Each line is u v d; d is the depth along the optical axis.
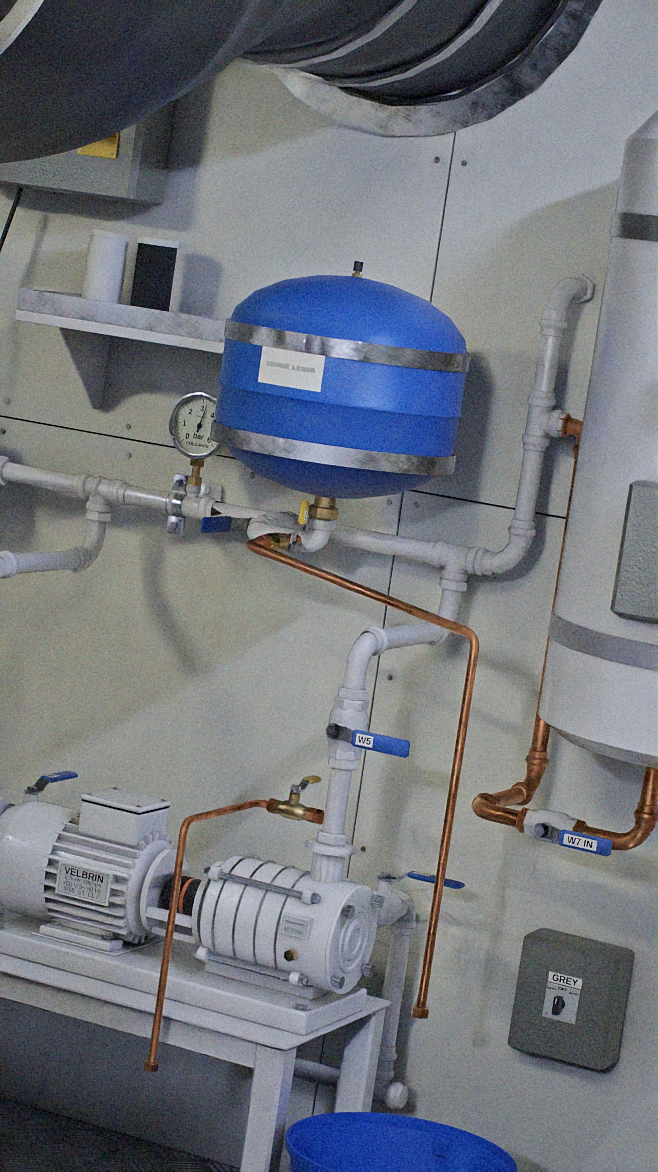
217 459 4.252
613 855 4.013
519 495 3.935
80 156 4.209
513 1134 4.098
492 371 4.056
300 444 3.724
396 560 4.134
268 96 4.187
